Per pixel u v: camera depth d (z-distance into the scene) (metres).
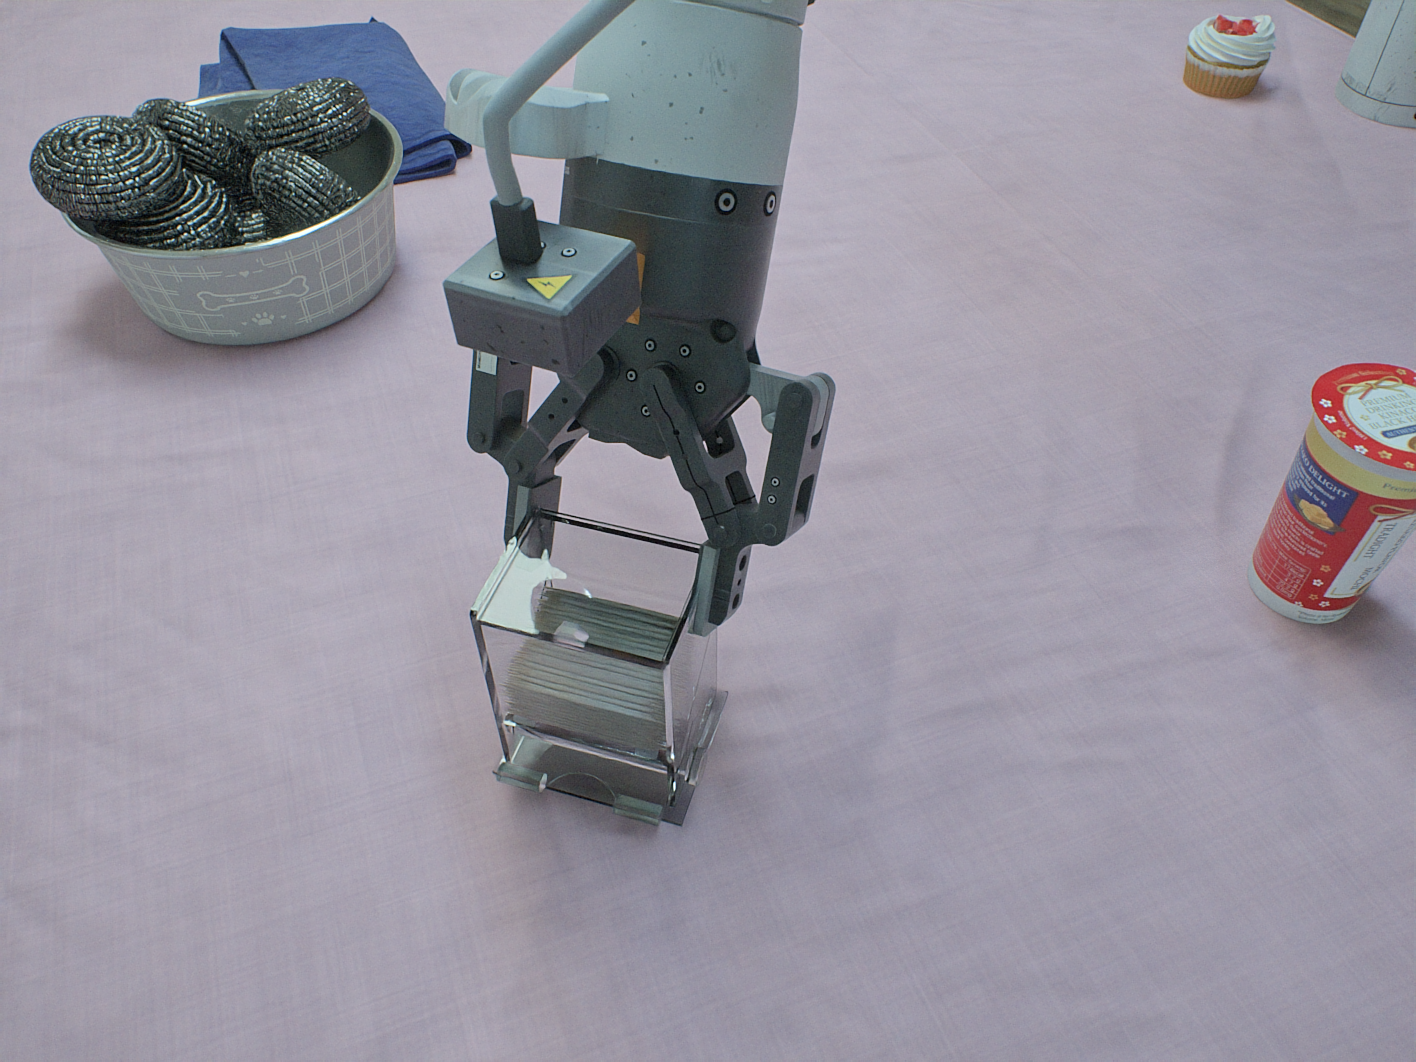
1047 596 0.541
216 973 0.415
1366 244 0.752
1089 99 0.897
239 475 0.599
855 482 0.595
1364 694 0.501
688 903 0.434
